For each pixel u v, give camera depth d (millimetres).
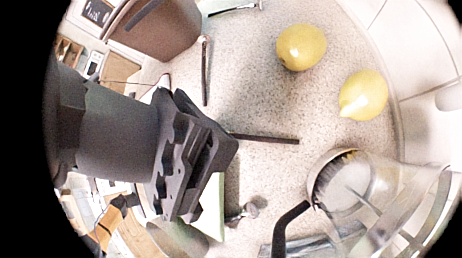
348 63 159
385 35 108
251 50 190
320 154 149
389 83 131
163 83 202
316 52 124
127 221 559
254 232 143
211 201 134
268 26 193
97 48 547
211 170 53
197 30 202
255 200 153
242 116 175
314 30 116
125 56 1095
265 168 159
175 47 197
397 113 121
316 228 128
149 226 117
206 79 196
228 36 204
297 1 195
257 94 176
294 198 145
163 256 659
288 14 191
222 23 215
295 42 119
